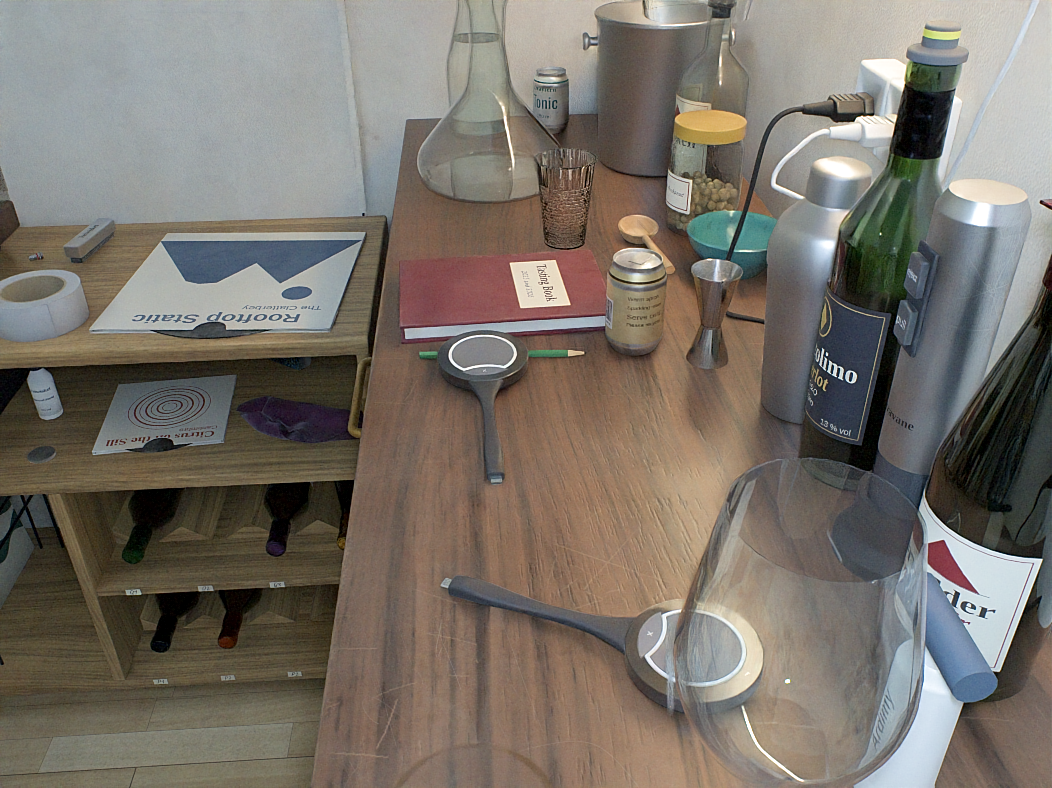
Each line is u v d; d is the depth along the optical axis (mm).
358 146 1514
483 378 801
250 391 1526
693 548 644
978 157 706
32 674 1562
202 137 1504
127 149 1507
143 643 1615
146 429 1428
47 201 1545
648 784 493
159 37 1420
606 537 654
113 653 1515
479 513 677
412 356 865
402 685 549
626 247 1063
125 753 1539
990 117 687
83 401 1506
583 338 890
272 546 1457
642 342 848
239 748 1544
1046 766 500
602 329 900
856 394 647
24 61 1427
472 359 822
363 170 1548
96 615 1468
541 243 1075
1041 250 632
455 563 634
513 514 676
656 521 668
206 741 1556
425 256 1049
